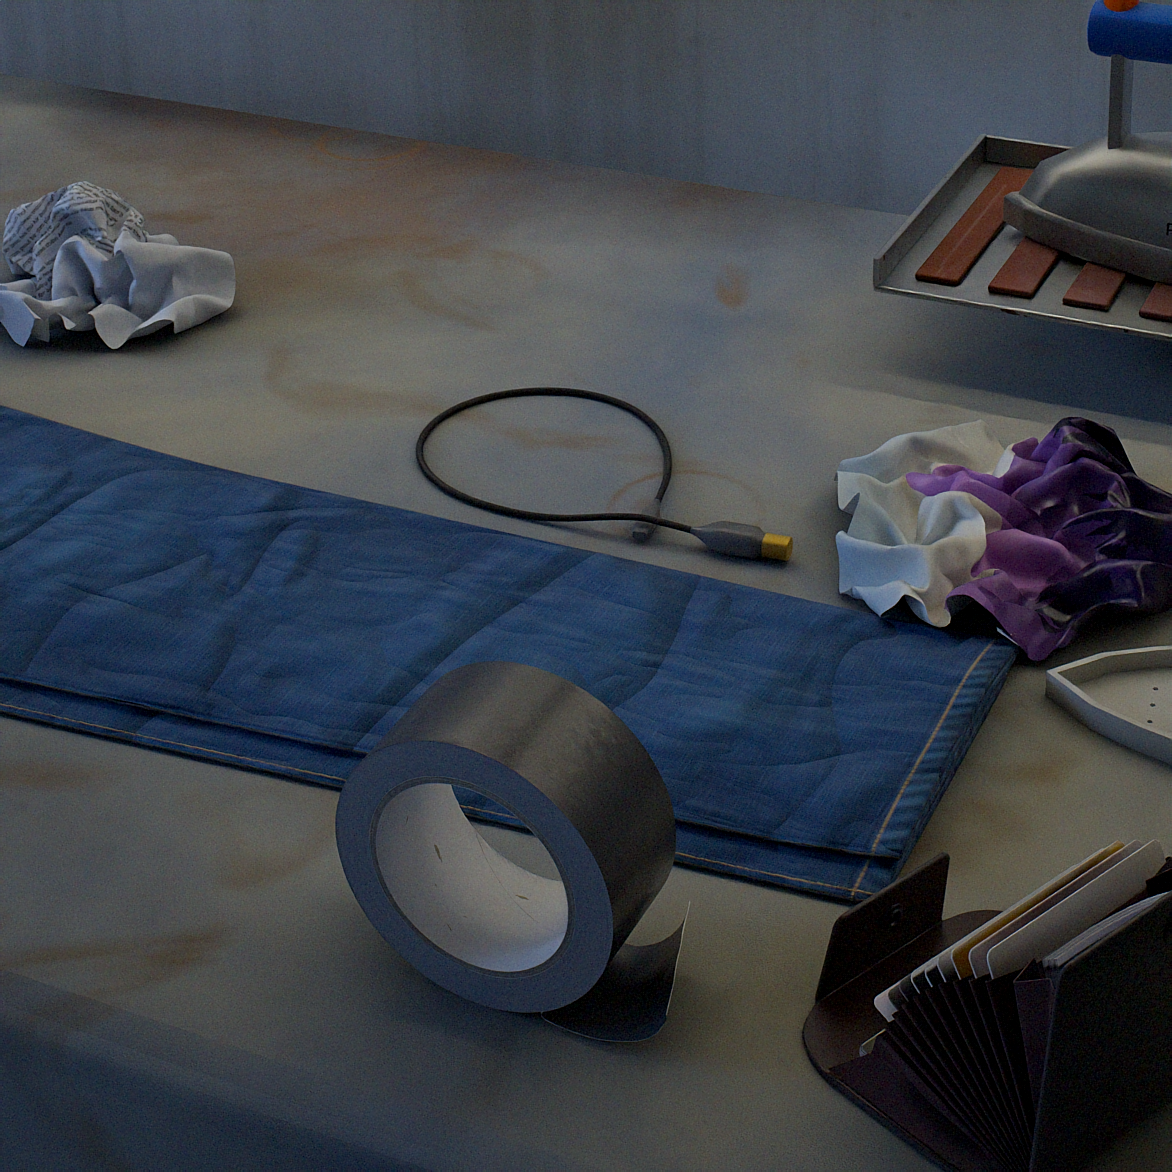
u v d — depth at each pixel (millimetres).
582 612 1102
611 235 1512
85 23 2173
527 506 1211
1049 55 1801
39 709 1056
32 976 905
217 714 1041
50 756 1030
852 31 1862
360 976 901
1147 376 1323
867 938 885
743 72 1912
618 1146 821
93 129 1698
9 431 1278
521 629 1091
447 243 1506
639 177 1596
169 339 1392
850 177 1901
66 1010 892
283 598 1119
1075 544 1148
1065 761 1011
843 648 1072
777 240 1499
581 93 1980
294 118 2109
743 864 950
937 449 1223
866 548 1124
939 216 1402
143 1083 870
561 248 1495
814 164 1911
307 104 2099
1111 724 1022
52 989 899
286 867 960
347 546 1161
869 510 1157
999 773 1004
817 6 1868
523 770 842
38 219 1457
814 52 1881
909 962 897
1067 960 797
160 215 1556
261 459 1261
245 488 1216
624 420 1291
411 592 1121
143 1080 870
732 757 1002
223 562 1149
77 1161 893
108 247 1423
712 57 1920
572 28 1965
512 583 1127
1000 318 1393
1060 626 1099
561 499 1217
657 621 1094
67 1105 887
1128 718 1017
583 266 1471
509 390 1318
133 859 966
